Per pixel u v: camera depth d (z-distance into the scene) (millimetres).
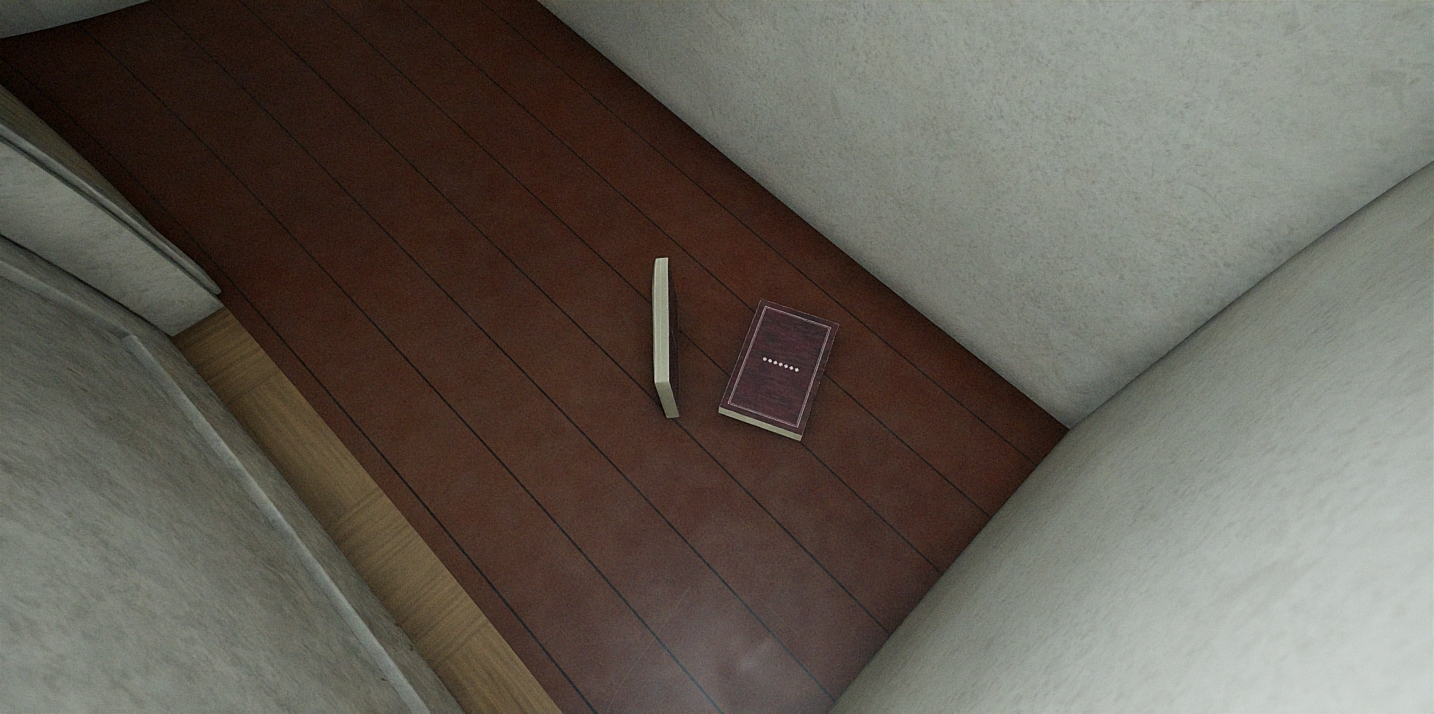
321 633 735
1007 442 1086
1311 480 271
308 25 1408
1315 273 554
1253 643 216
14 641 411
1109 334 917
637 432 1076
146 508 628
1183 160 708
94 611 470
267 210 1228
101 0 1377
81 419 673
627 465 1054
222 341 1124
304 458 1049
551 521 1017
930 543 1018
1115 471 567
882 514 1034
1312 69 599
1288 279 618
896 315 1174
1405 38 561
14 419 591
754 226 1243
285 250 1195
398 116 1322
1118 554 389
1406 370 290
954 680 477
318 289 1166
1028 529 693
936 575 1000
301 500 1023
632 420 1084
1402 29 559
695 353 1135
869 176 1052
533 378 1110
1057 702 301
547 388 1103
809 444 1075
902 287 1169
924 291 1133
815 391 1091
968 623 583
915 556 1010
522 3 1454
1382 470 240
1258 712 191
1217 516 315
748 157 1255
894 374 1129
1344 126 609
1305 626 204
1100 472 615
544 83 1367
